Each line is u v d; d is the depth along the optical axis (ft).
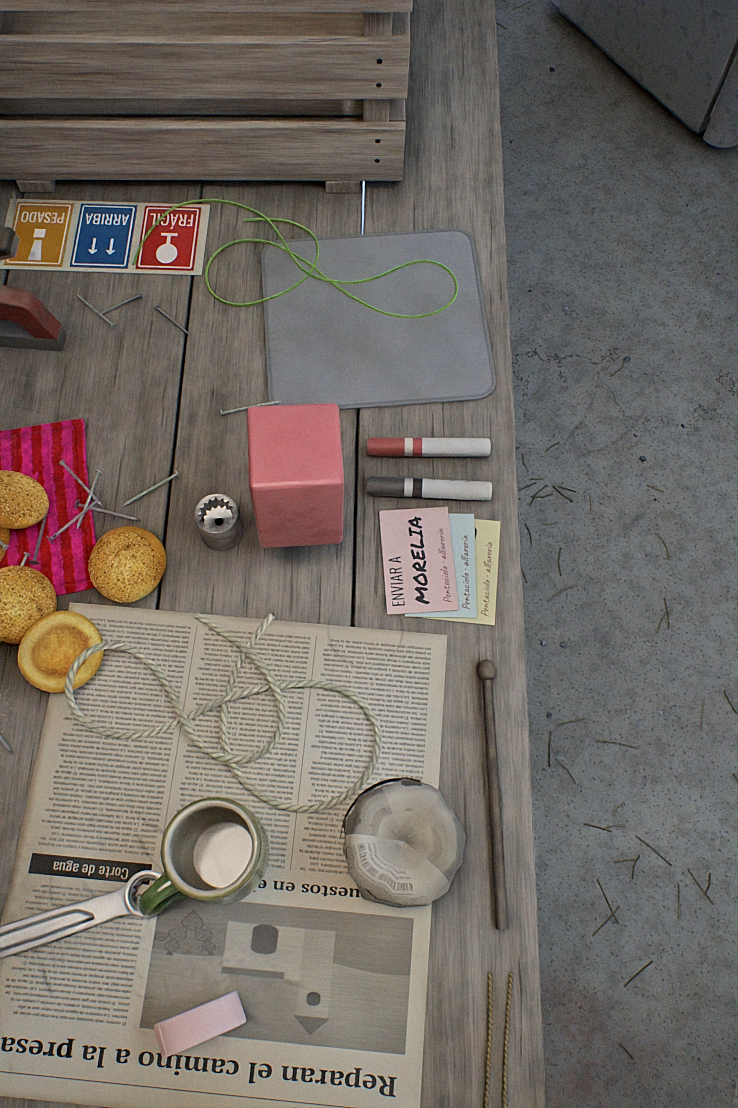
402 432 3.234
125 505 3.127
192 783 2.794
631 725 5.701
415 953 2.623
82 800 2.775
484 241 3.536
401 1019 2.562
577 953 5.230
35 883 2.689
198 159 3.459
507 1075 2.513
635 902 5.329
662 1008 5.128
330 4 2.882
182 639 2.958
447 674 2.919
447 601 2.995
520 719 2.867
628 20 7.217
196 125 3.329
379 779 2.799
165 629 2.970
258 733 2.849
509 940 2.637
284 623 2.978
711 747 5.653
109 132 3.344
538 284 6.902
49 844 2.729
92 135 3.356
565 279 6.919
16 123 3.330
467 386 3.289
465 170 3.663
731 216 7.138
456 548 3.067
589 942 5.251
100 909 2.626
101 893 2.680
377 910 2.664
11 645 2.951
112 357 3.344
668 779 5.583
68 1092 2.496
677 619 5.951
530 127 7.462
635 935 5.265
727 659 5.855
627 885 5.362
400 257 3.494
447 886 2.489
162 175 3.541
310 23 3.823
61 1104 2.486
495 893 2.659
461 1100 2.491
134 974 2.602
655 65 7.238
